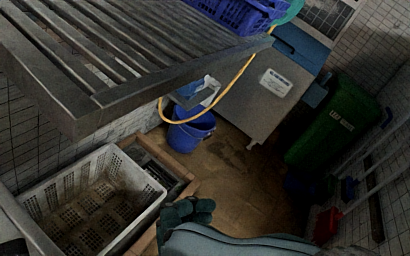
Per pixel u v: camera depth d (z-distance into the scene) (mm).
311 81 1585
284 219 1623
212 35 515
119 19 392
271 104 1776
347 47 2003
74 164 955
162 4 542
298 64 1568
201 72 389
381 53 1879
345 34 1970
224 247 118
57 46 253
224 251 116
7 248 145
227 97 1916
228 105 1938
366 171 1270
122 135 1377
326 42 1720
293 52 1571
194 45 443
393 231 852
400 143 1123
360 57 1980
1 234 218
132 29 388
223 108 1968
